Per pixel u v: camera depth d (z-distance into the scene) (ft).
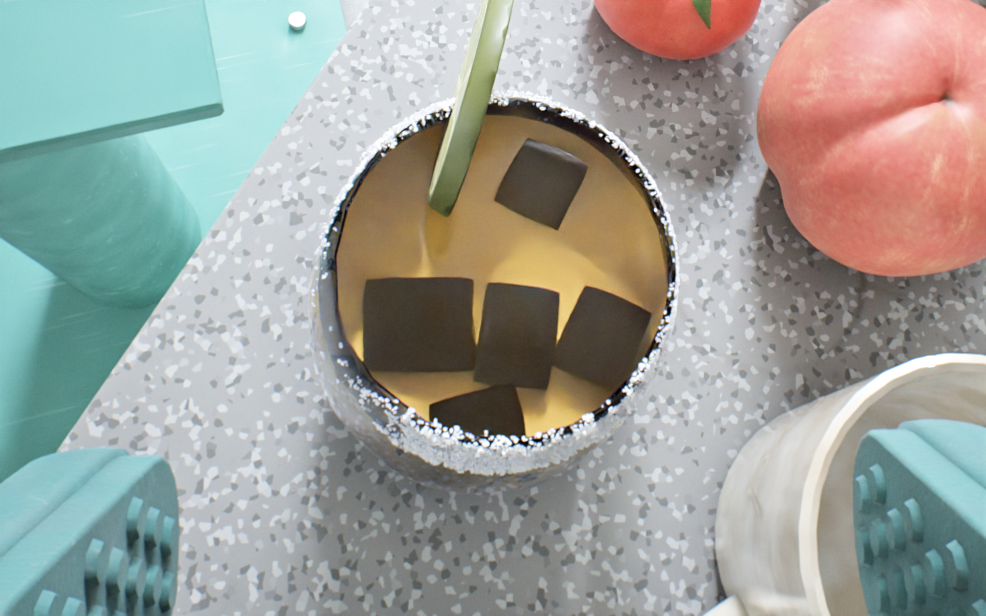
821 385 1.154
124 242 3.167
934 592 0.264
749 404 1.137
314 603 1.017
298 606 1.014
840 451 1.113
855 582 1.070
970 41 1.054
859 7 1.078
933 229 1.012
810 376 1.156
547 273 0.886
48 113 1.322
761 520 0.917
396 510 1.055
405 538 1.047
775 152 1.103
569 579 1.054
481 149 0.916
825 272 1.200
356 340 0.847
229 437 1.058
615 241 0.903
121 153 2.824
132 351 1.074
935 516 0.269
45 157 2.423
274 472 1.052
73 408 3.699
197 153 4.067
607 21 1.208
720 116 1.249
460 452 0.770
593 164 0.925
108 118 1.330
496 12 0.793
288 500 1.045
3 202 2.511
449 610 1.030
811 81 1.055
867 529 0.321
